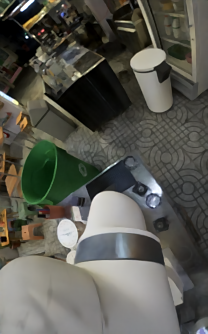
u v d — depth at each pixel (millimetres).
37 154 1341
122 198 127
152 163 1390
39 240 1905
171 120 1410
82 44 2298
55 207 589
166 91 1189
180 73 1161
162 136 1416
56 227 1794
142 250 73
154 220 387
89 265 68
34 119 1672
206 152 1127
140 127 1590
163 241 379
